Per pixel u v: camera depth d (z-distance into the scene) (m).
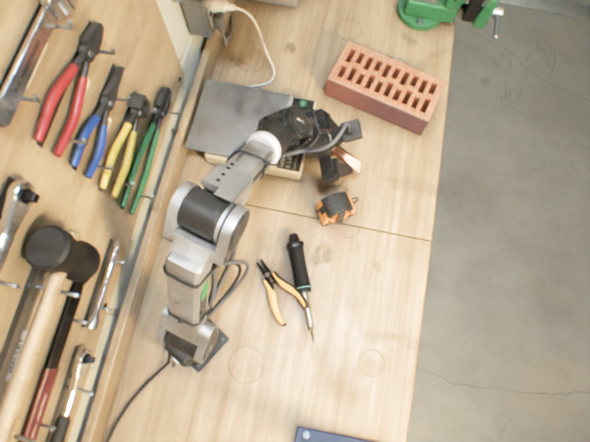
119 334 0.791
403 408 0.818
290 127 0.685
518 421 1.644
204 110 0.928
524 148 1.983
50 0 0.426
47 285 0.499
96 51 0.525
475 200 1.904
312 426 0.807
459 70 2.099
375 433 0.805
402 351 0.849
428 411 1.650
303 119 0.714
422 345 1.721
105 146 0.625
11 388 0.461
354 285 0.885
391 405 0.820
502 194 1.915
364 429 0.807
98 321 0.667
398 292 0.882
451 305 1.769
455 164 1.952
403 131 0.989
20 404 0.467
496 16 1.026
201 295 0.589
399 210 0.933
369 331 0.859
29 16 0.420
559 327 1.750
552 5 2.227
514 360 1.710
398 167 0.962
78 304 0.617
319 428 0.806
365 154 0.970
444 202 1.899
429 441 1.619
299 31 1.064
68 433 0.679
